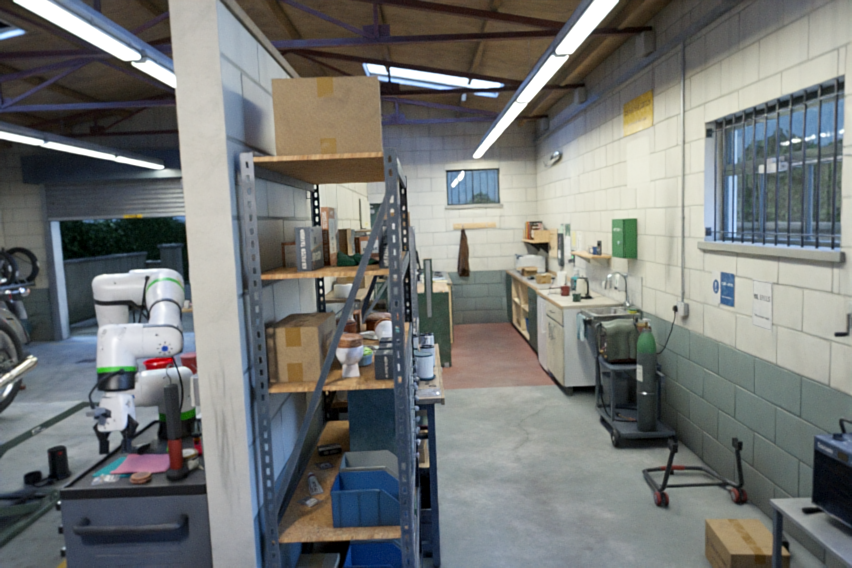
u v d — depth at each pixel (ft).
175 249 52.623
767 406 11.603
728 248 12.639
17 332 13.929
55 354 30.636
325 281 11.054
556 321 22.444
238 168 6.042
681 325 15.384
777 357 11.197
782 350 11.030
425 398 10.065
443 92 23.340
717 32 12.937
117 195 33.774
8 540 11.917
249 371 6.146
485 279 34.465
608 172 20.862
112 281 7.068
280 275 5.981
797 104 10.407
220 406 5.878
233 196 5.842
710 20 12.995
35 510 12.918
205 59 5.555
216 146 5.633
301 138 6.176
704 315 14.086
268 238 7.098
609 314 18.276
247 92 6.463
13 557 11.348
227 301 5.777
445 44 21.639
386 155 5.855
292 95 6.130
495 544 11.144
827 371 9.805
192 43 5.540
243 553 6.027
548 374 22.965
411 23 19.868
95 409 5.679
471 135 33.667
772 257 11.234
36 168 32.339
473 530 11.677
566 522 11.839
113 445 17.147
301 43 16.479
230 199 5.694
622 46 18.934
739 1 11.871
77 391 23.220
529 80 15.685
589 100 22.201
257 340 6.028
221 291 5.767
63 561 11.142
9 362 12.940
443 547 11.113
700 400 14.470
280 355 6.299
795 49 10.303
